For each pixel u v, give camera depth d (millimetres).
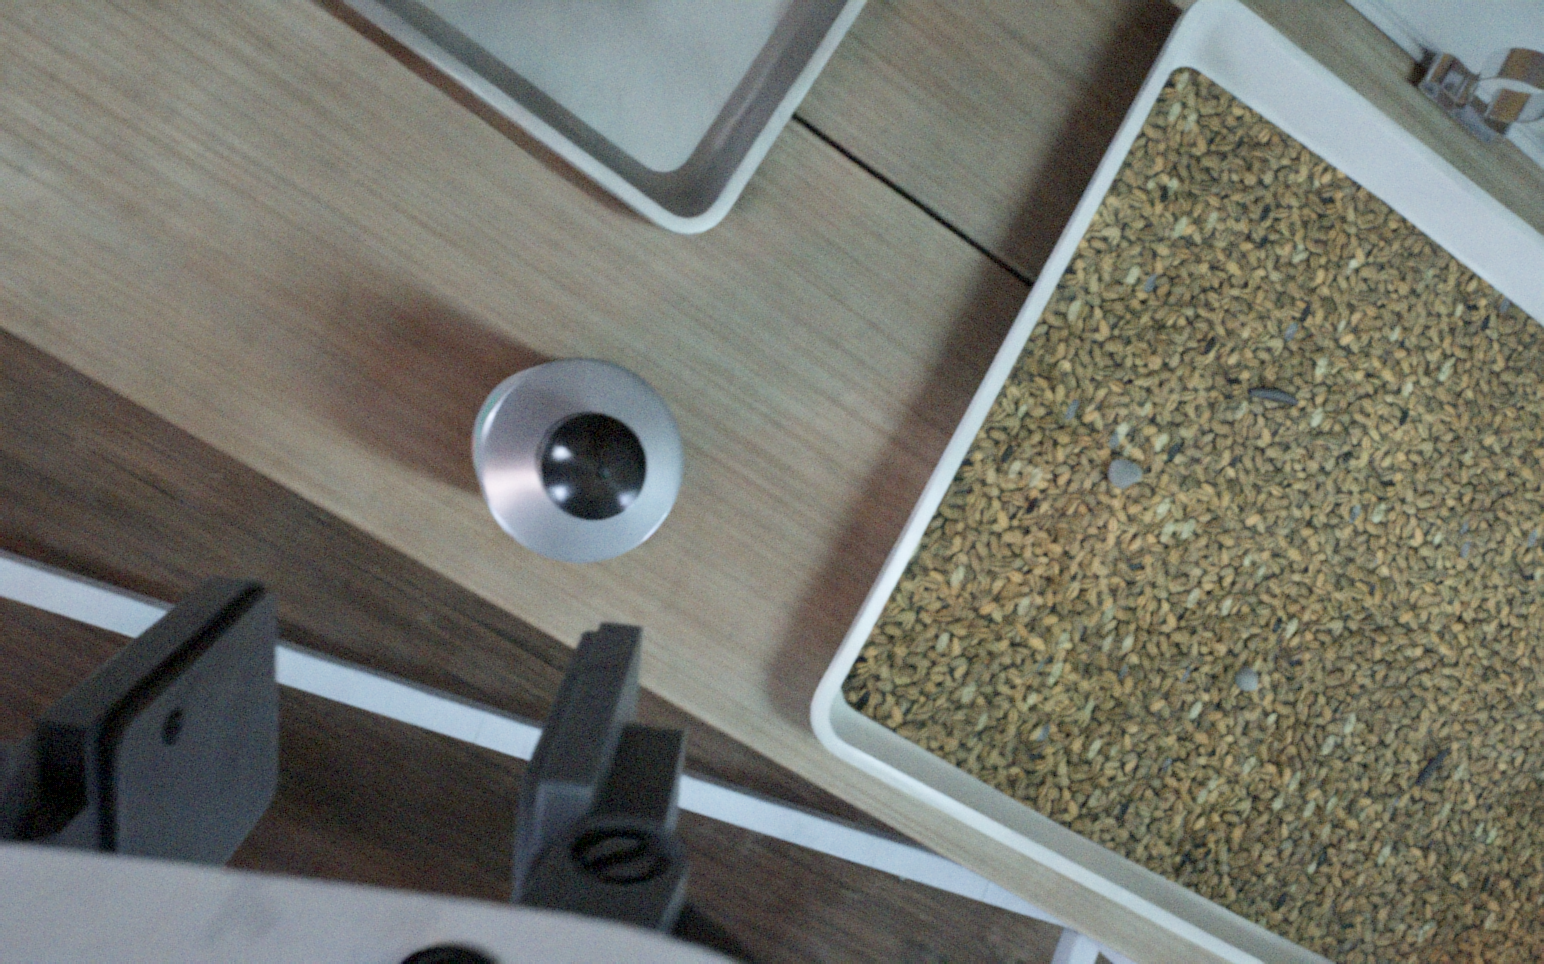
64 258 316
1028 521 382
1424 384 414
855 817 1289
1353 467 408
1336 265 403
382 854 1173
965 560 378
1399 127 383
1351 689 413
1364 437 409
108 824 122
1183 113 389
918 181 371
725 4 353
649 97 349
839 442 370
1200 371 393
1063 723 389
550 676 1202
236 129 324
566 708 134
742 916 1265
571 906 105
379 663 1162
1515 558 426
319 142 330
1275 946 410
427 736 1177
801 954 1283
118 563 1102
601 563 354
